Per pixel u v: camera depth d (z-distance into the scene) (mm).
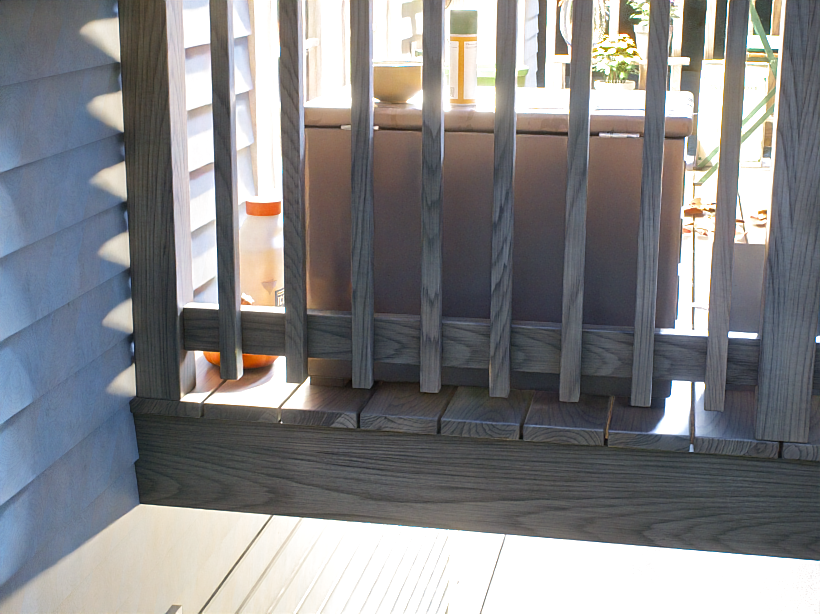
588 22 2311
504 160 2395
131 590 2695
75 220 2356
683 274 3654
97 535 2528
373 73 2598
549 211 2542
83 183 2391
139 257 2579
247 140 3260
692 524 2511
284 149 2466
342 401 2636
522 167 2531
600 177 2509
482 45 6915
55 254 2303
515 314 2602
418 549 5863
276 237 3030
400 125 2561
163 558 2884
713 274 2374
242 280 3019
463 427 2538
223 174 2500
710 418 2550
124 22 2474
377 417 2566
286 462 2637
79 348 2405
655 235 2377
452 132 2543
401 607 5593
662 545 2532
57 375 2321
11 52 2109
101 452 2530
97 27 2414
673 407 2610
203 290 3038
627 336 2464
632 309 2557
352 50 2399
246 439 2641
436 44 2369
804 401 2405
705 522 2505
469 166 2550
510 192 2407
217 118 2476
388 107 2572
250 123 3286
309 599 4118
